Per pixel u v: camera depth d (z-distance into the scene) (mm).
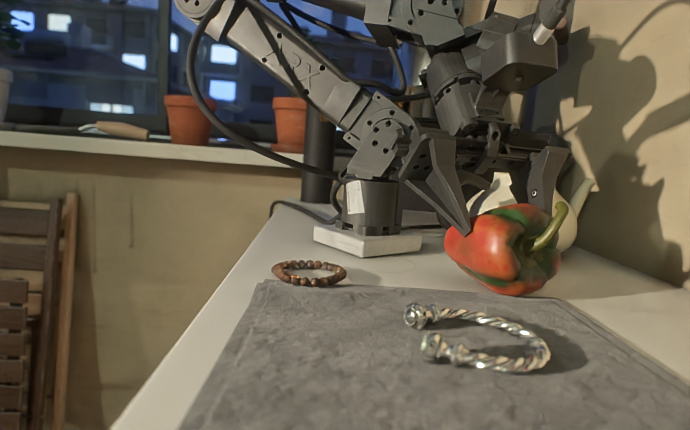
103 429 1203
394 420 180
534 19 414
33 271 1038
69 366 1168
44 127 944
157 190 1101
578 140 641
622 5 564
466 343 262
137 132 983
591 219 597
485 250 341
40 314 1012
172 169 1094
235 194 1112
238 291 326
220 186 1107
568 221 474
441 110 431
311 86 478
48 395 1089
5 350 966
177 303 1153
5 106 985
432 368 227
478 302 339
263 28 484
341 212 536
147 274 1136
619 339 287
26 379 1044
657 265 476
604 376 233
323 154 853
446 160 370
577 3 669
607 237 561
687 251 439
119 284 1137
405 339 261
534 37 343
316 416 179
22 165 1075
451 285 386
